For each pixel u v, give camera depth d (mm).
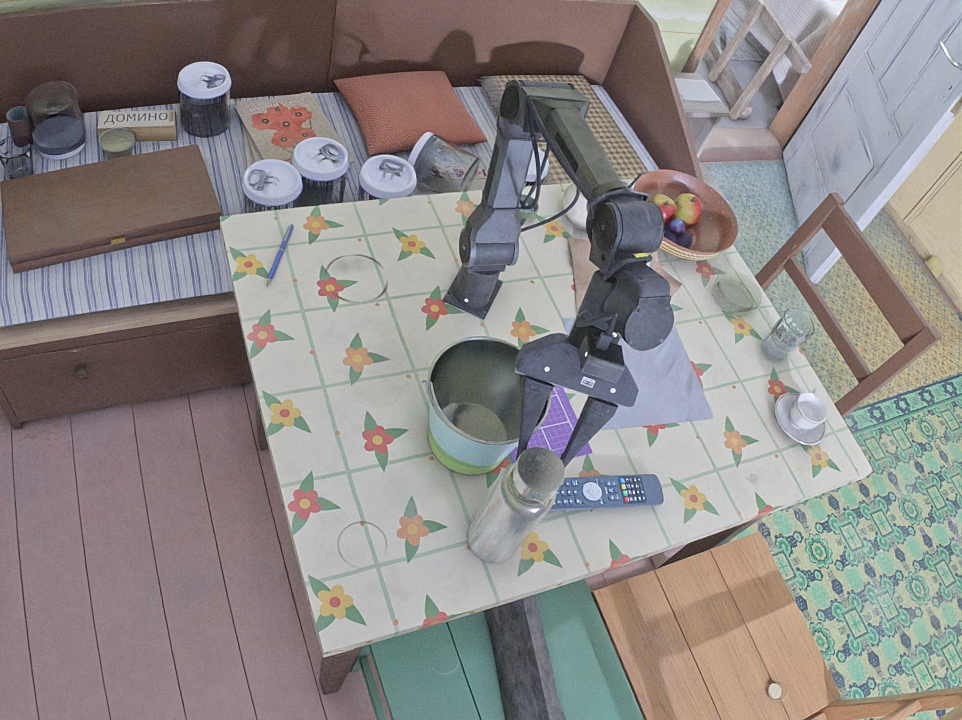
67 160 1636
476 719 1169
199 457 1786
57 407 1687
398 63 2031
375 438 1084
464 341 1035
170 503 1700
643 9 2112
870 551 2065
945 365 2618
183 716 1445
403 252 1299
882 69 2414
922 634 1941
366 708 1546
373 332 1189
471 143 1941
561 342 819
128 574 1583
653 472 1159
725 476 1186
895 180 2239
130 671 1469
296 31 1830
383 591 959
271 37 1818
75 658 1452
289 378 1107
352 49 1938
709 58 3412
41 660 1430
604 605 1332
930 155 2818
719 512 1144
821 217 1559
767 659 1336
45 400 1647
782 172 3064
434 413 989
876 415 2384
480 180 1901
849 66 2662
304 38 1856
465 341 1036
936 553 2116
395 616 944
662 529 1105
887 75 2386
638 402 1229
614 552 1066
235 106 1819
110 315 1537
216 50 1790
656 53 2084
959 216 2747
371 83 1910
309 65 1933
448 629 1246
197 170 1632
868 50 2548
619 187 772
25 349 1482
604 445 1167
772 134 3210
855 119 2556
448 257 1316
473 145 1977
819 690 1319
